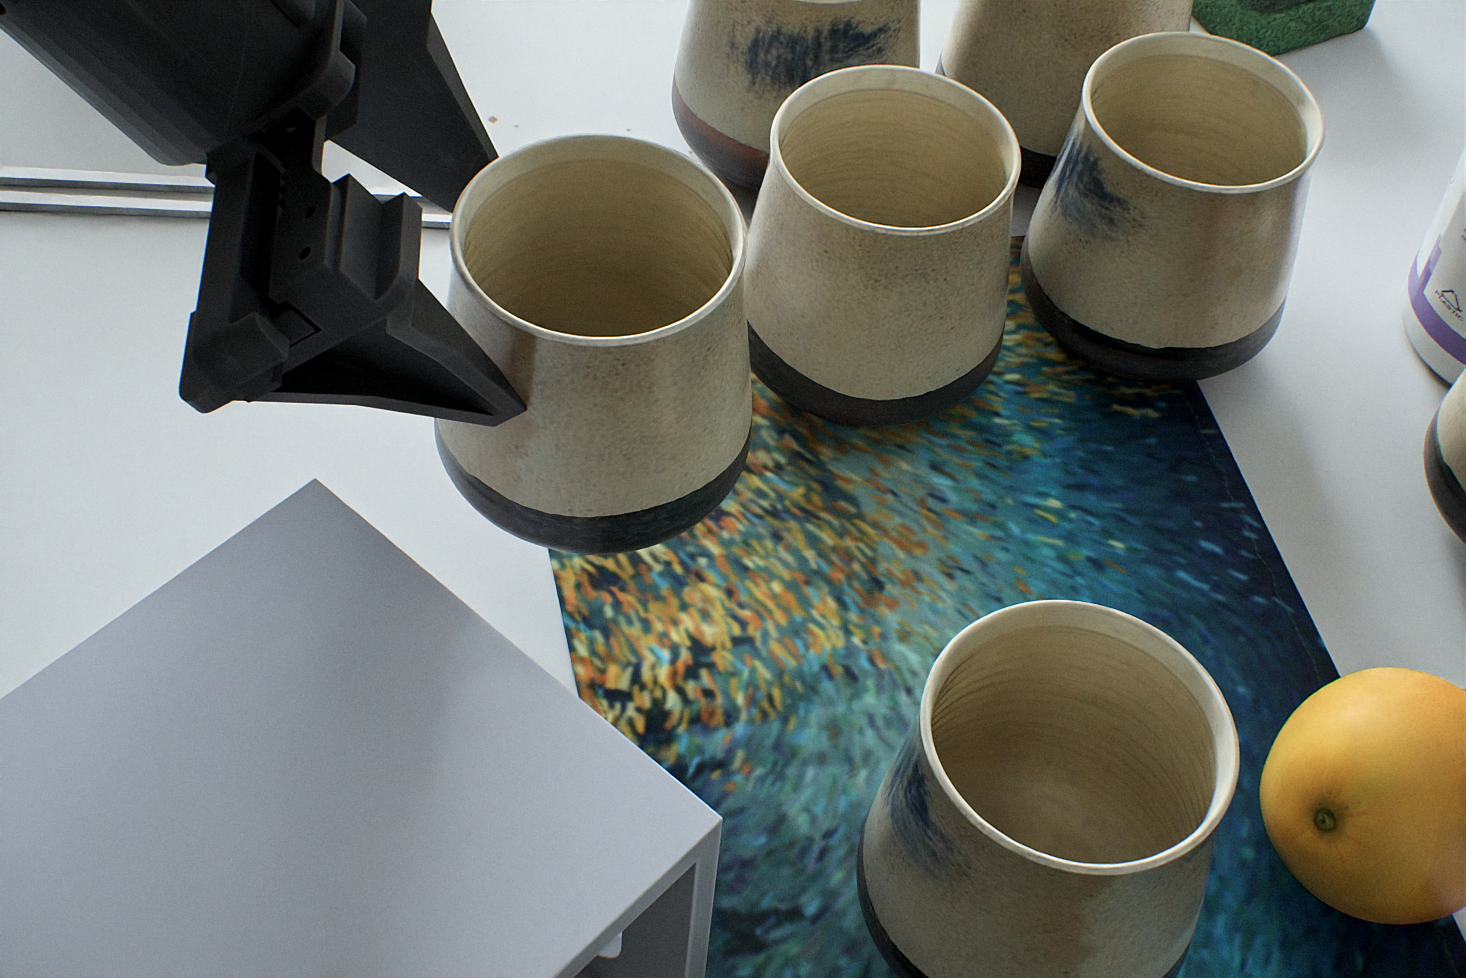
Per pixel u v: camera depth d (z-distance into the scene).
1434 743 0.492
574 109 0.724
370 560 0.454
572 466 0.502
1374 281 0.696
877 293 0.577
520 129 0.715
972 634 0.475
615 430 0.494
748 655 0.577
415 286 0.419
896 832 0.477
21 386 0.623
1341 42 0.781
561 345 0.474
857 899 0.529
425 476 0.611
